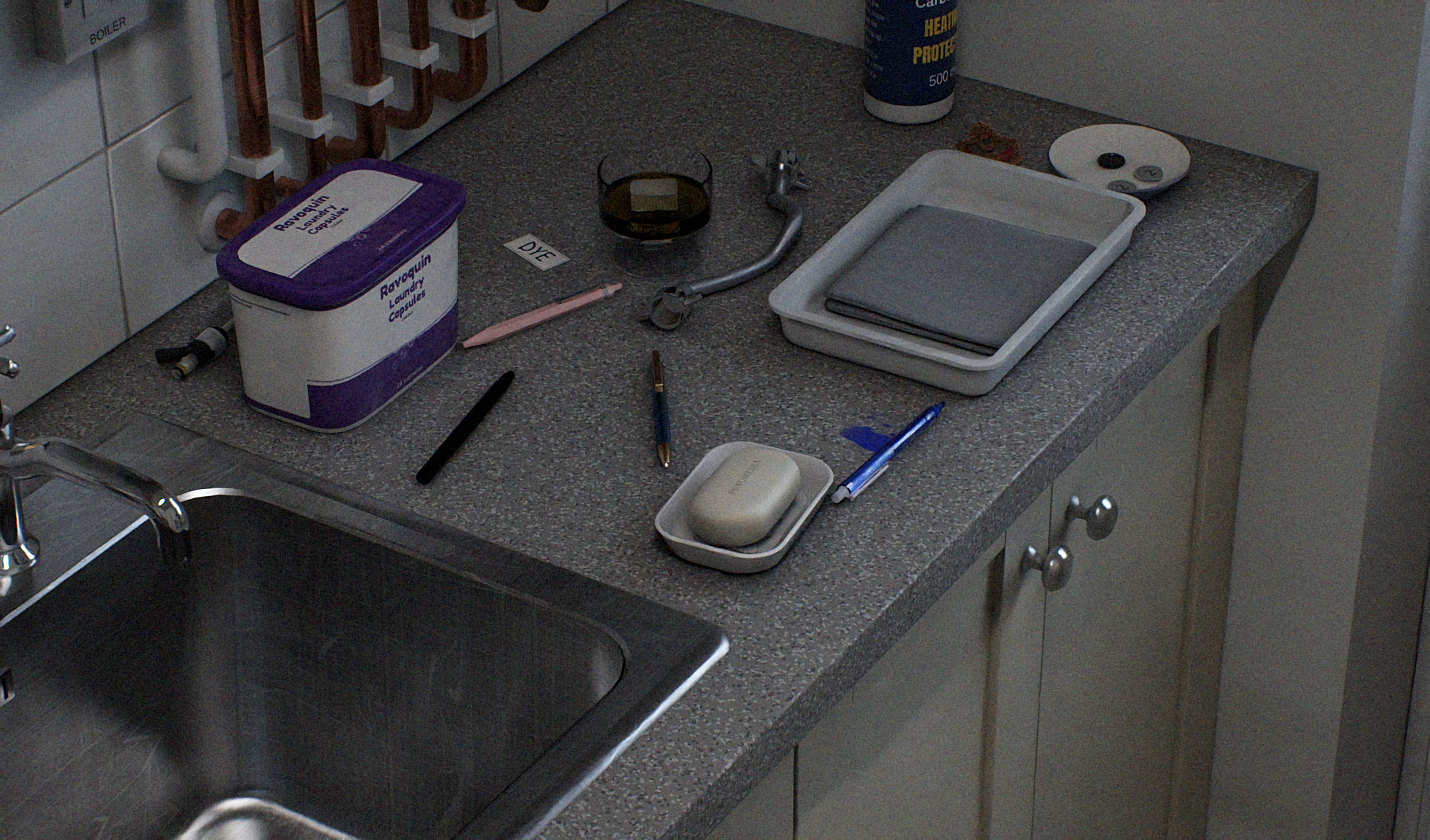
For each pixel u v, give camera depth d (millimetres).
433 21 2578
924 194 2546
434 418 2313
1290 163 2605
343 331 2253
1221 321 2623
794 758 2173
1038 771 2563
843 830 2269
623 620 2110
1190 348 2581
